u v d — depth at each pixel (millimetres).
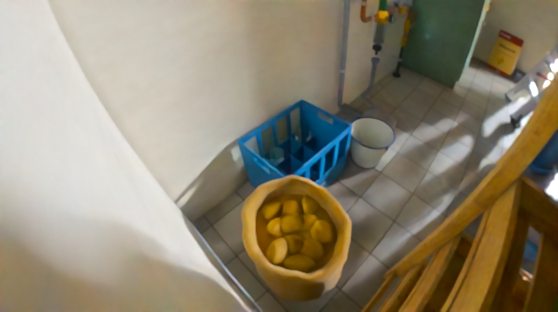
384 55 1581
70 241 78
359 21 1131
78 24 376
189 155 847
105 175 203
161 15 511
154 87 614
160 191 684
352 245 923
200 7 571
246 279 873
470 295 202
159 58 577
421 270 607
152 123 670
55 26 299
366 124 1186
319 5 873
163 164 780
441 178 1081
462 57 1409
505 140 1196
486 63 1981
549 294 174
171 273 197
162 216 393
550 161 623
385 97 1593
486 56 1954
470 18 1179
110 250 113
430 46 1575
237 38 717
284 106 1090
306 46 965
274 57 878
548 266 202
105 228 126
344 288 809
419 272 620
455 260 439
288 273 519
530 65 1547
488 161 1106
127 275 111
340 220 611
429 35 1524
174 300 150
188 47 620
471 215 357
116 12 426
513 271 221
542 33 1247
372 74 1432
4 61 76
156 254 197
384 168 1173
